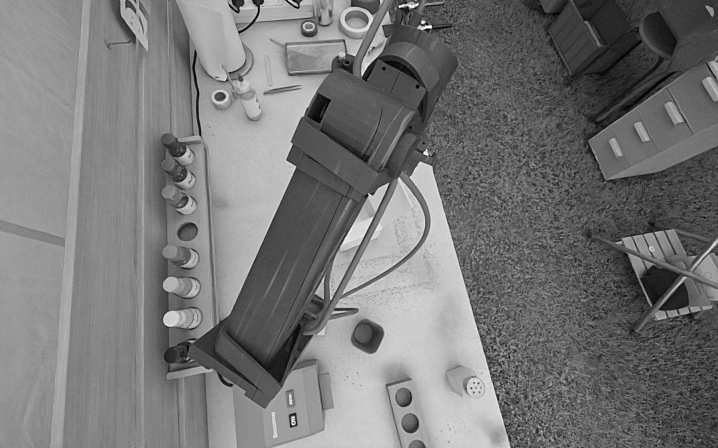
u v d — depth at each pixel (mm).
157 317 517
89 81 443
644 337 1511
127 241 470
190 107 830
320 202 205
